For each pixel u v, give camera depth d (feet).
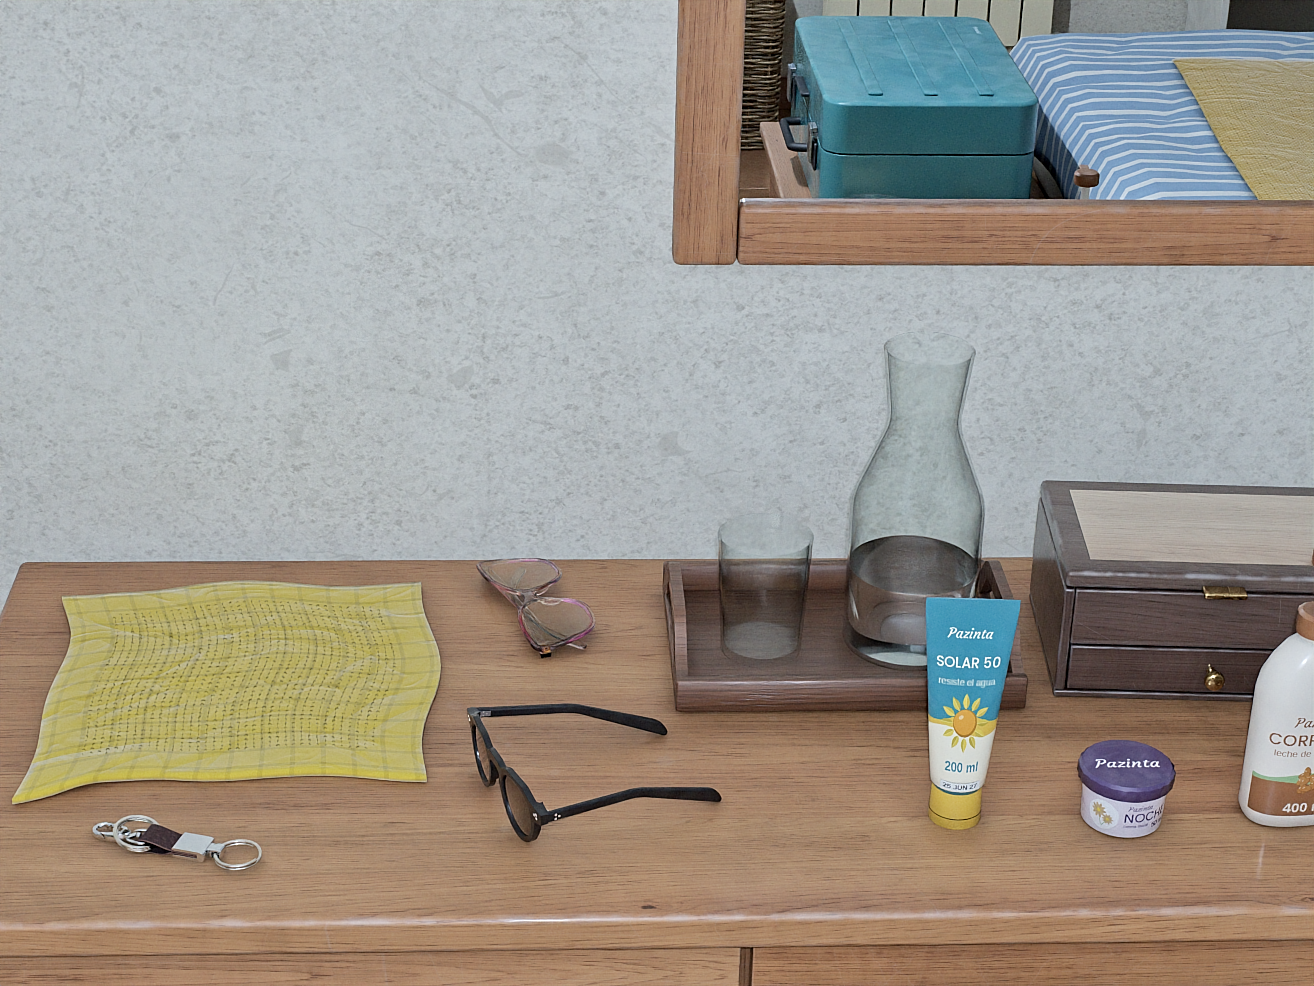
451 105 6.004
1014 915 5.135
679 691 5.792
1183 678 5.897
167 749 5.607
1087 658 5.878
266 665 5.965
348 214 6.118
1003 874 5.252
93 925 5.034
